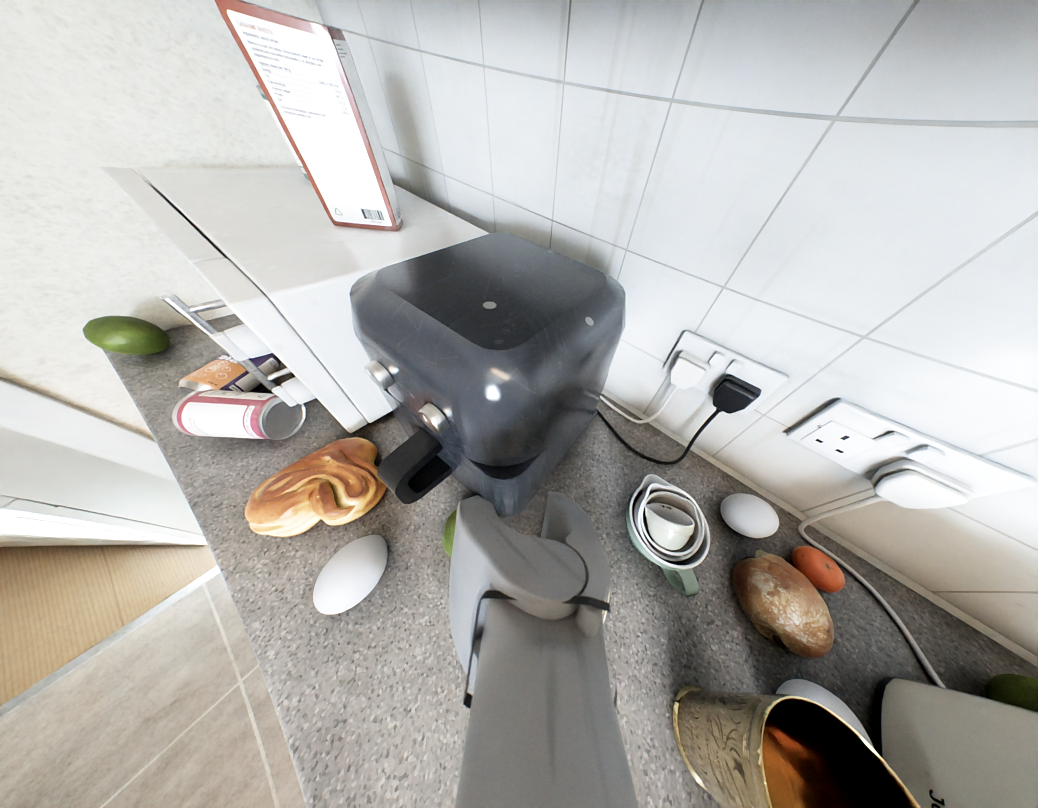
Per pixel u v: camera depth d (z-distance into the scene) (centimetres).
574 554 16.5
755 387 38.9
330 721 29.2
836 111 24.7
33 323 52.5
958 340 27.4
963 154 22.7
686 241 36.0
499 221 54.8
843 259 28.6
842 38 23.2
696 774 28.5
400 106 55.4
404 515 41.4
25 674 91.9
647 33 29.1
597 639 13.4
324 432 49.1
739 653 35.3
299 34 30.7
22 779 82.0
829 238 28.4
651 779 28.8
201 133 53.3
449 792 27.2
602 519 43.7
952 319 26.9
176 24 48.2
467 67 42.7
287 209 44.7
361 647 32.4
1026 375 26.6
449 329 23.4
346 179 39.0
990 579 37.0
